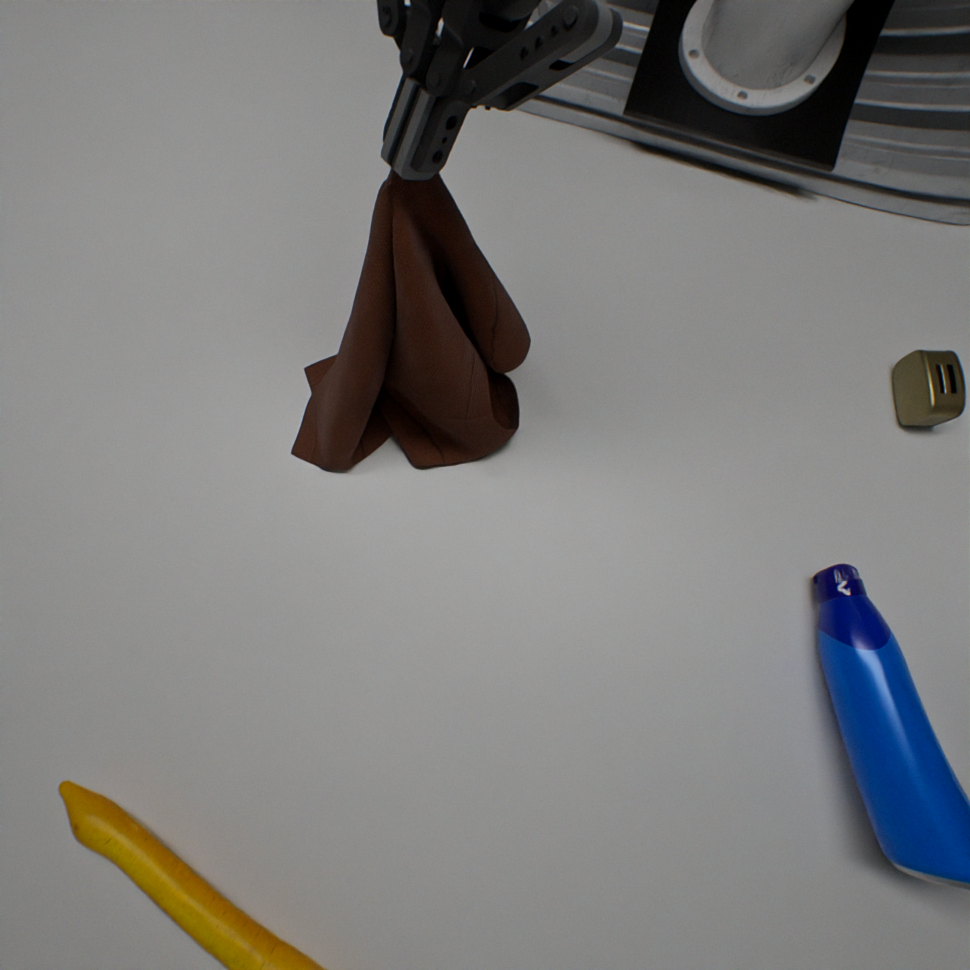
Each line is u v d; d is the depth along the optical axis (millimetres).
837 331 528
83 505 493
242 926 409
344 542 488
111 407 510
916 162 515
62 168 557
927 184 518
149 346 522
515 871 440
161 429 507
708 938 432
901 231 548
